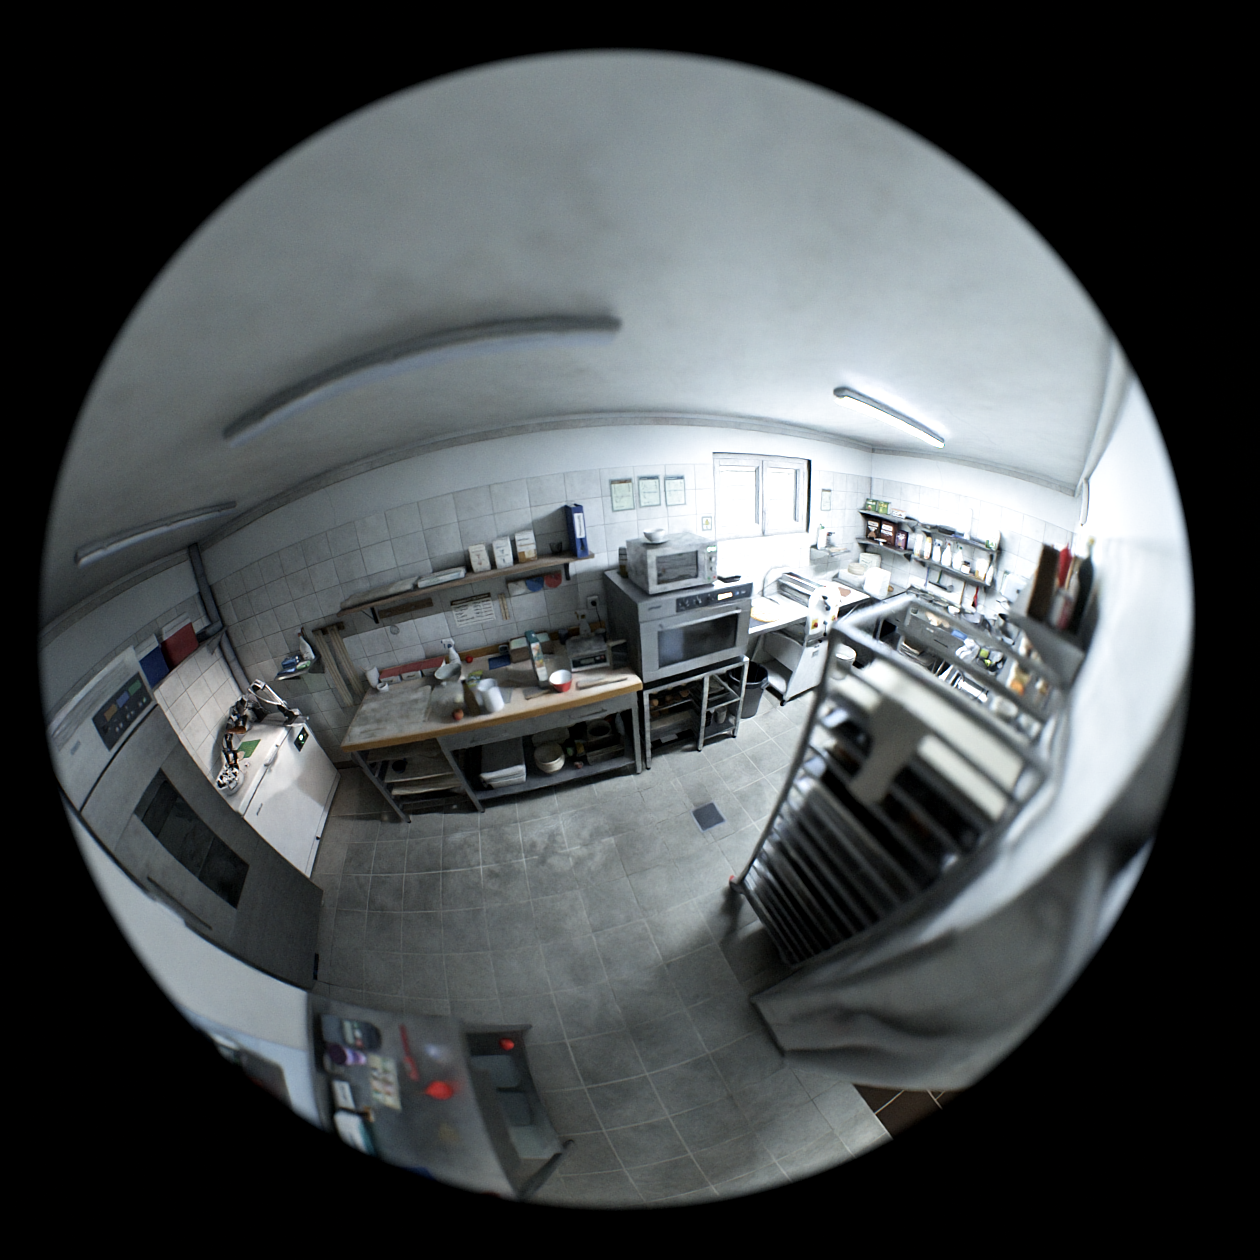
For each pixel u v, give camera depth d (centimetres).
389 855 164.7
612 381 123.3
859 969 33.6
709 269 37.5
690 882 153.9
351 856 155.8
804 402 145.2
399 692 191.0
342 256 13.7
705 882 152.3
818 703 76.5
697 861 166.0
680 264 36.7
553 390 127.3
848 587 297.6
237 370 20.5
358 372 48.0
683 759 244.5
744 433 228.3
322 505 156.8
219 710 130.0
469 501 193.3
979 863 28.1
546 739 247.2
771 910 112.6
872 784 59.1
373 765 200.7
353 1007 31.6
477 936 123.3
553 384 118.0
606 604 254.0
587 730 251.5
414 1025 34.8
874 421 154.3
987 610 182.4
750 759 234.0
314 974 60.3
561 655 228.7
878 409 112.7
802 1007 46.1
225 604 142.0
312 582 172.5
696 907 138.7
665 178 13.8
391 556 189.1
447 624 221.3
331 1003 28.5
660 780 228.6
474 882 156.7
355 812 193.4
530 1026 75.3
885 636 285.6
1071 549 75.1
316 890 108.9
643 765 243.7
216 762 110.8
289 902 80.7
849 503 291.0
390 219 11.6
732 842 173.8
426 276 28.5
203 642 110.0
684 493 235.2
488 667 221.7
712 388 137.5
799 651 266.8
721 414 210.9
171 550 78.3
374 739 155.2
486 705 174.0
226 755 112.8
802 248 24.0
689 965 107.4
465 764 212.8
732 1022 72.5
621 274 40.9
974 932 12.2
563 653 230.9
